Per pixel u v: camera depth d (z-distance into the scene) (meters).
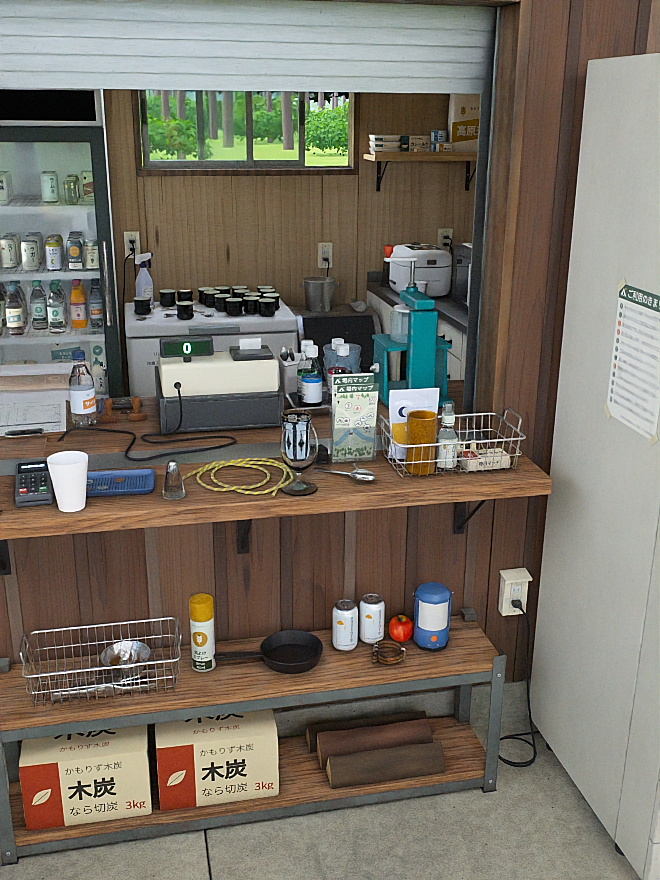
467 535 2.522
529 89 2.166
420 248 4.287
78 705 2.170
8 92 3.482
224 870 2.221
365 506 2.109
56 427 2.507
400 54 2.224
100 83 2.120
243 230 4.493
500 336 2.338
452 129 4.445
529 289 2.331
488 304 2.383
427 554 2.520
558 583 2.431
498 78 2.229
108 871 2.215
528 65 2.147
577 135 2.227
